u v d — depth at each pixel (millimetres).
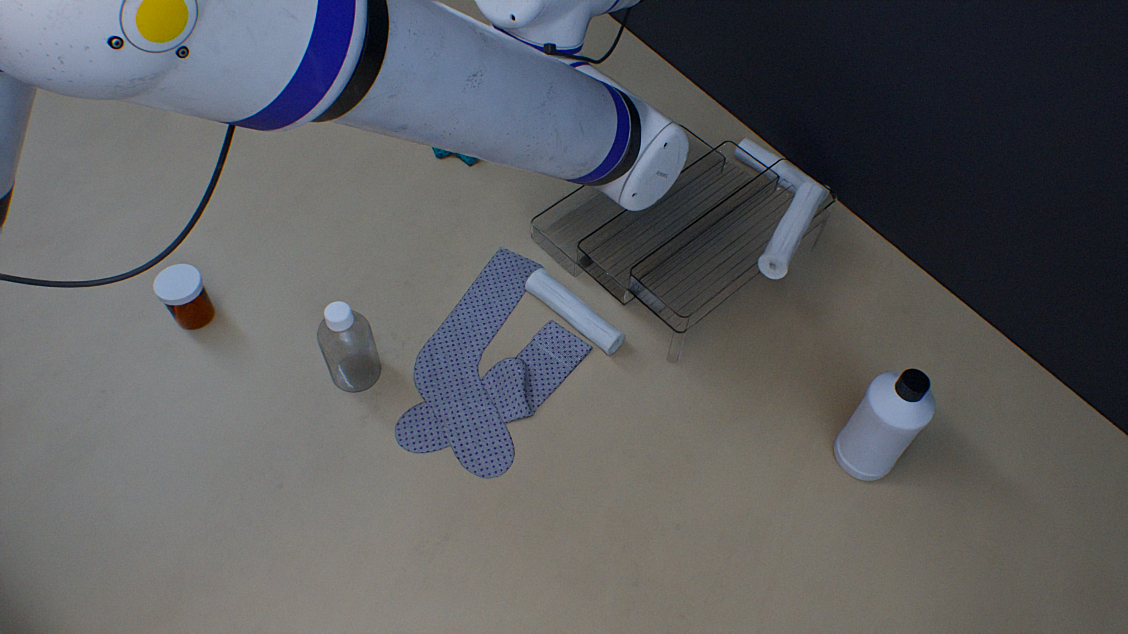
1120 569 979
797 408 1078
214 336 1100
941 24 997
